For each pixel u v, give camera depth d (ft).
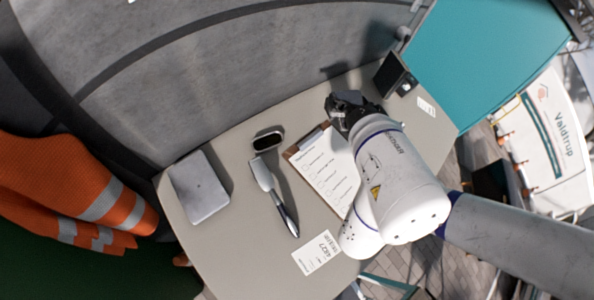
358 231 0.922
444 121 2.734
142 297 1.504
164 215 2.470
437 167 2.271
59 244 0.651
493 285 4.173
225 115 1.757
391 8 1.813
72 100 0.495
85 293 0.654
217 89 1.405
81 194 0.645
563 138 3.866
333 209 1.801
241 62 1.339
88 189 0.708
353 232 0.966
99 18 0.369
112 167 1.080
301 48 1.641
